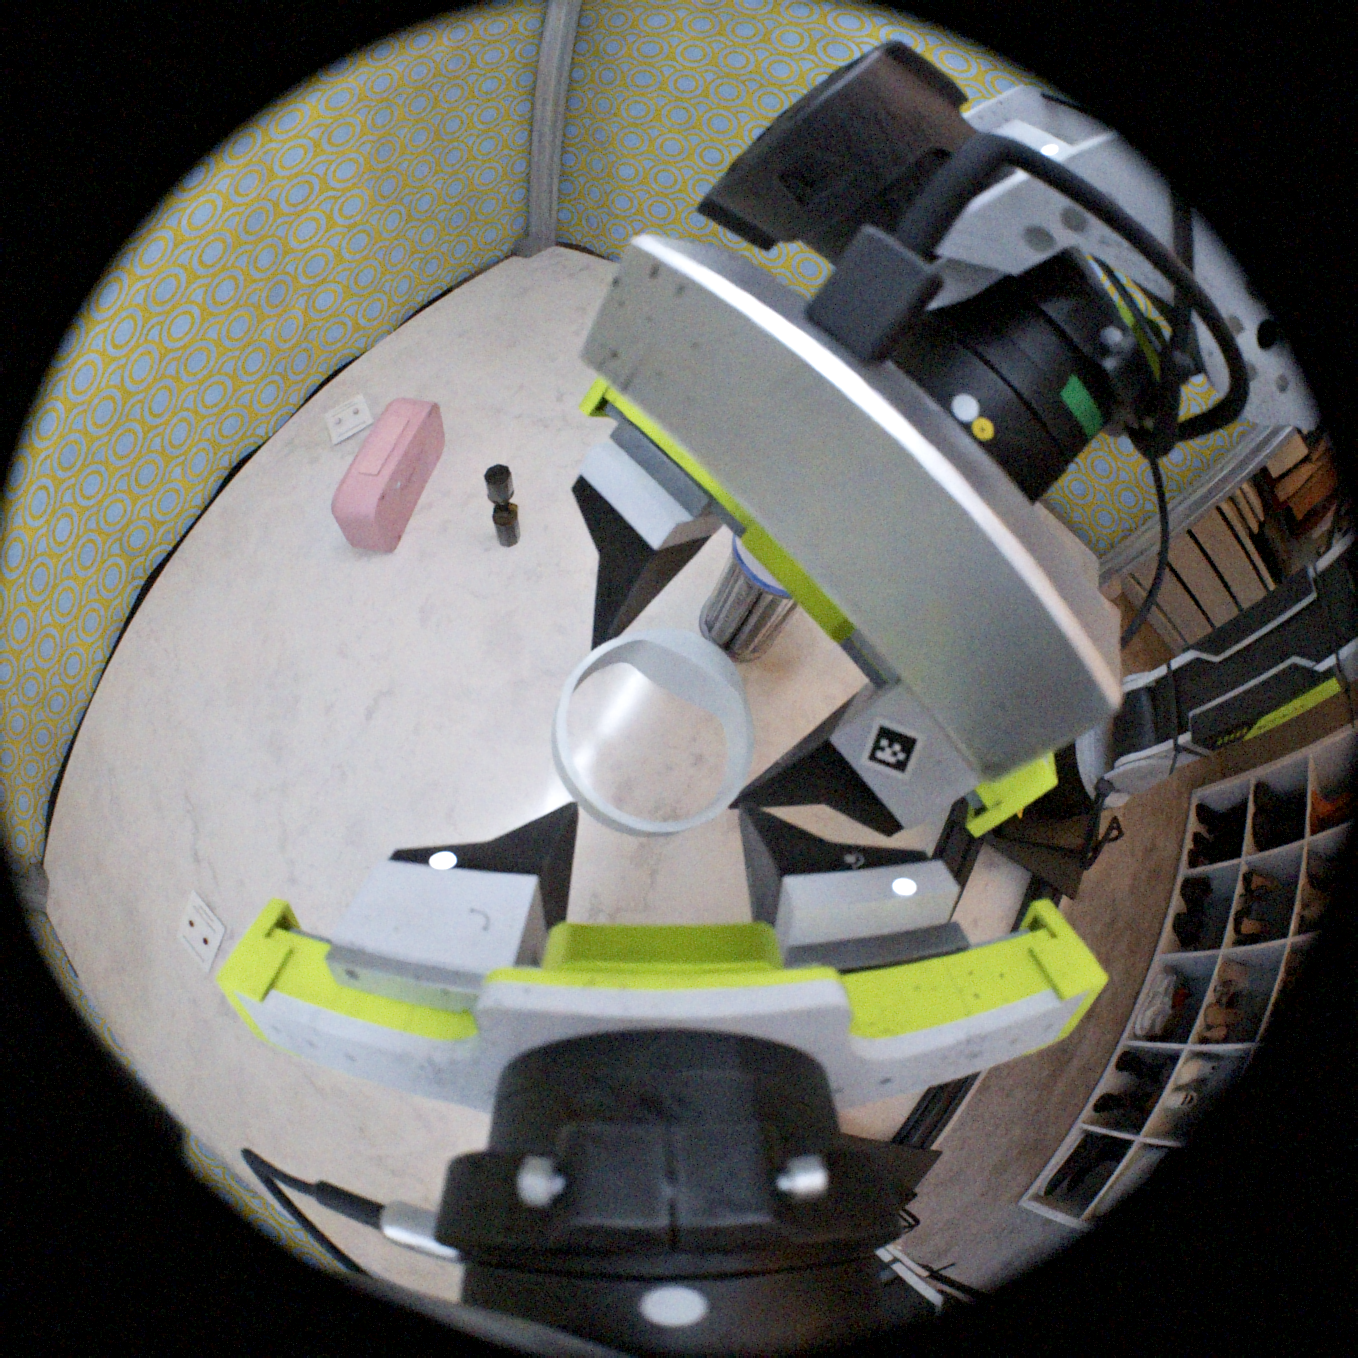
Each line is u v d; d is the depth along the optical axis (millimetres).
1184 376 51
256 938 81
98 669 325
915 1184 269
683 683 216
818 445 61
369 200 329
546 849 124
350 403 471
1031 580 51
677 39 249
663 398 71
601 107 379
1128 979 1146
